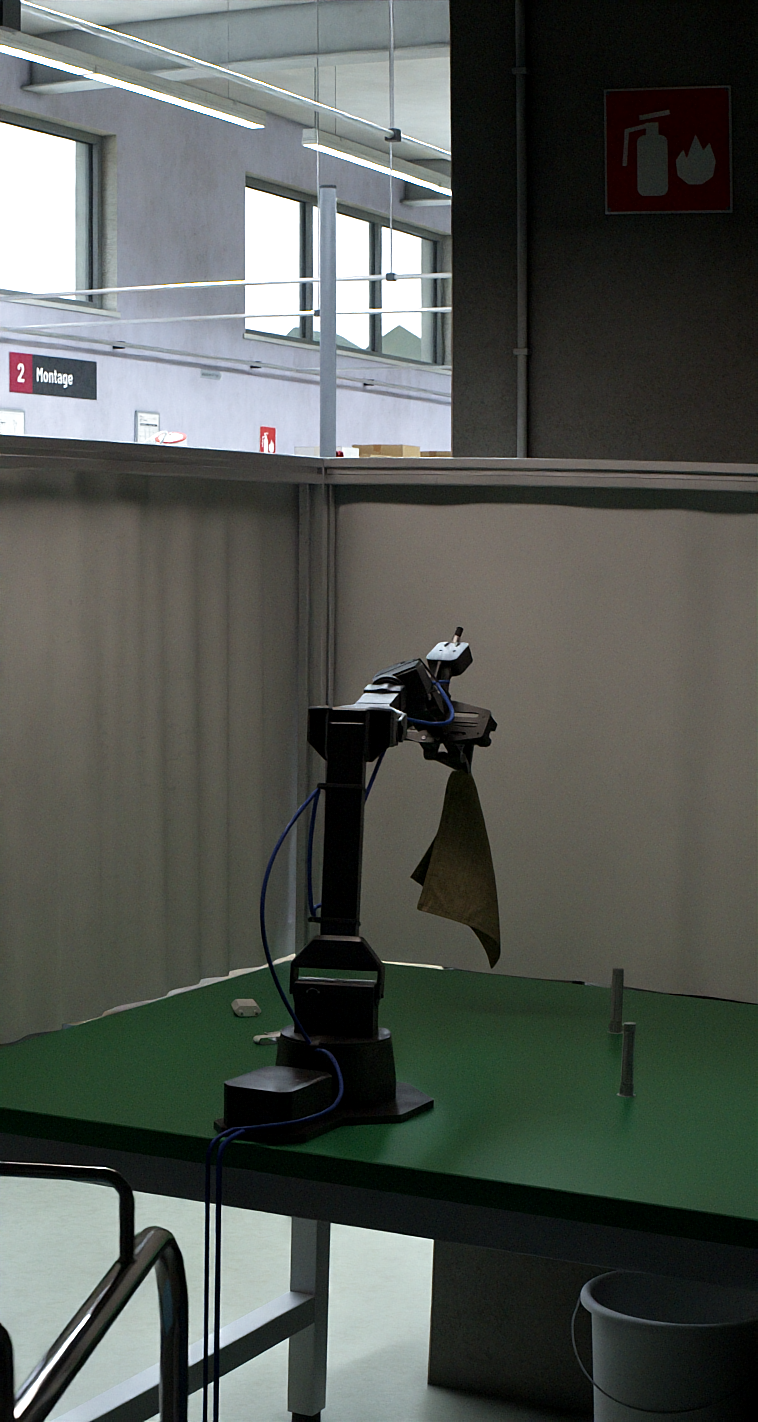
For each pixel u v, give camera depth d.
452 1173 2.384
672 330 3.326
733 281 3.259
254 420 13.184
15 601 2.889
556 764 3.358
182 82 11.985
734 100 3.184
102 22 10.498
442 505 3.363
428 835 3.501
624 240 3.327
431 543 3.387
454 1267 3.874
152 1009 3.208
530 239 3.401
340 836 2.613
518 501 3.292
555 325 3.417
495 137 3.387
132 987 3.244
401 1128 2.565
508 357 3.468
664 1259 2.291
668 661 3.235
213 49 10.325
